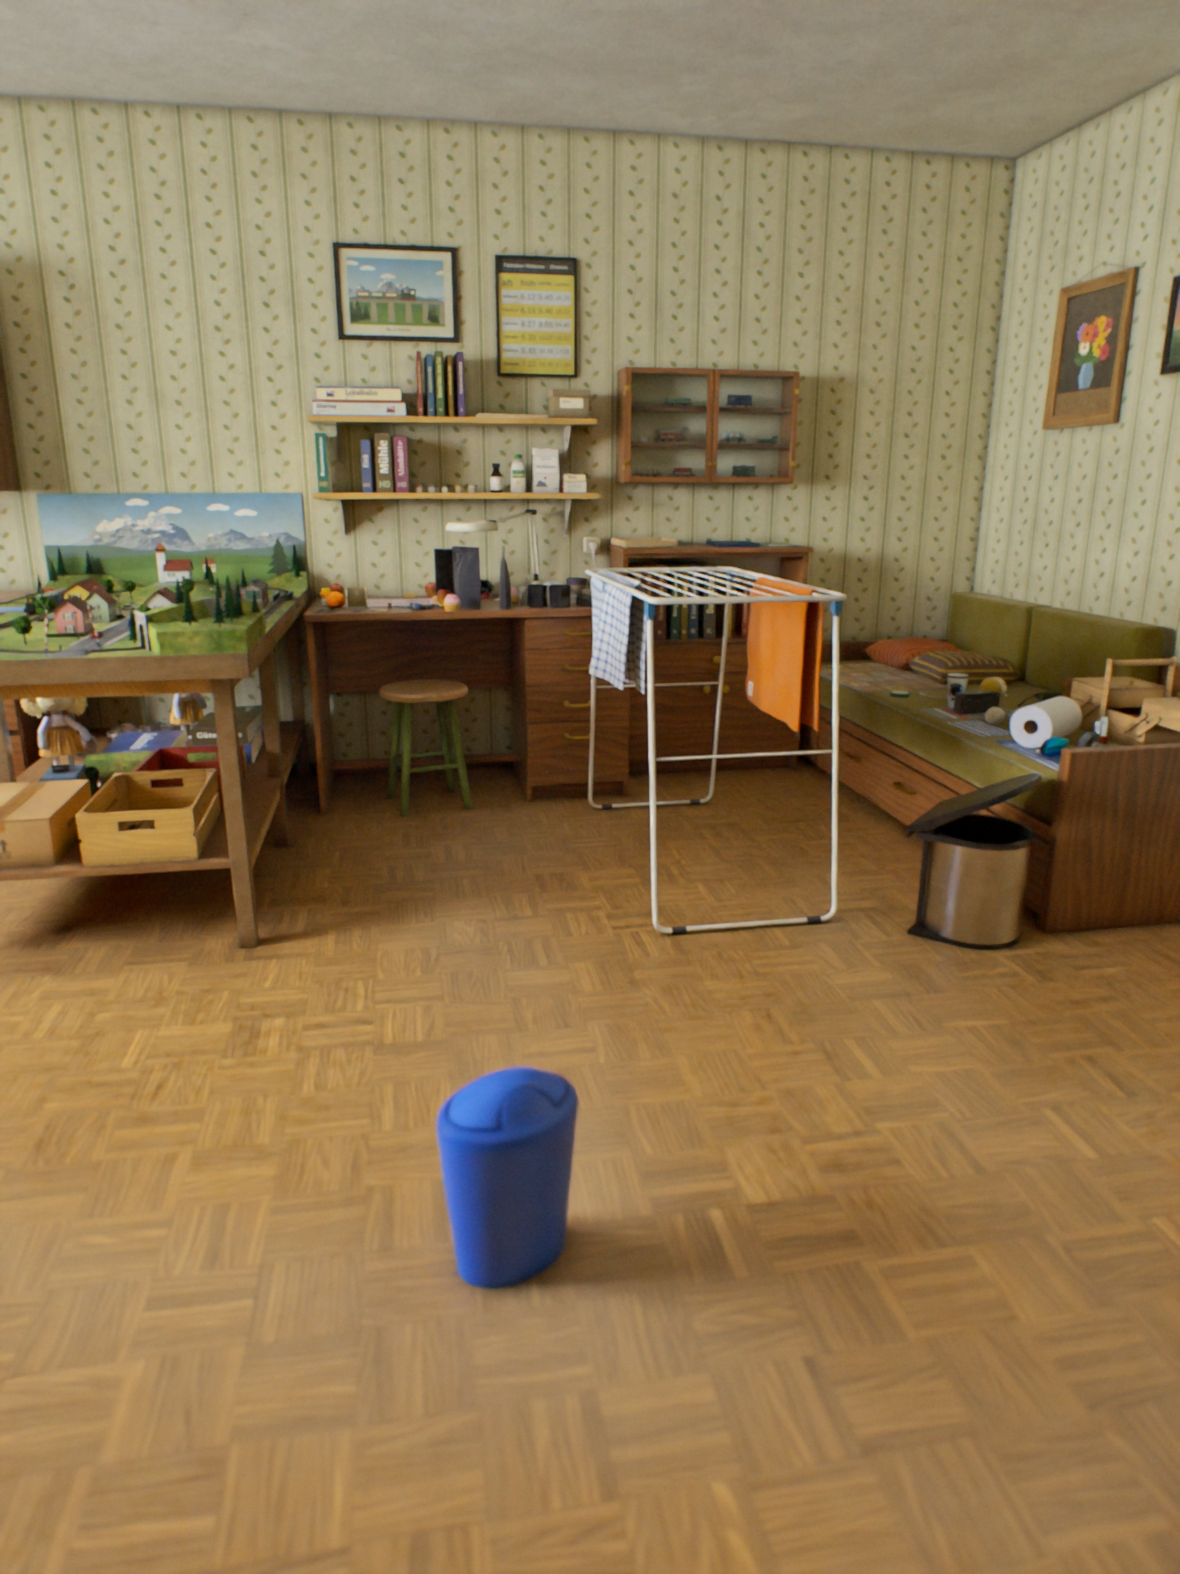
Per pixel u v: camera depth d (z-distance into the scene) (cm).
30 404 374.0
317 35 301.7
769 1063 215.1
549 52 314.0
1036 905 283.0
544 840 351.4
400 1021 231.8
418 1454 127.3
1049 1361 141.0
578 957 263.8
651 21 292.7
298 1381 137.8
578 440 413.4
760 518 436.1
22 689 241.6
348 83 338.1
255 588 324.8
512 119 371.8
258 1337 144.9
